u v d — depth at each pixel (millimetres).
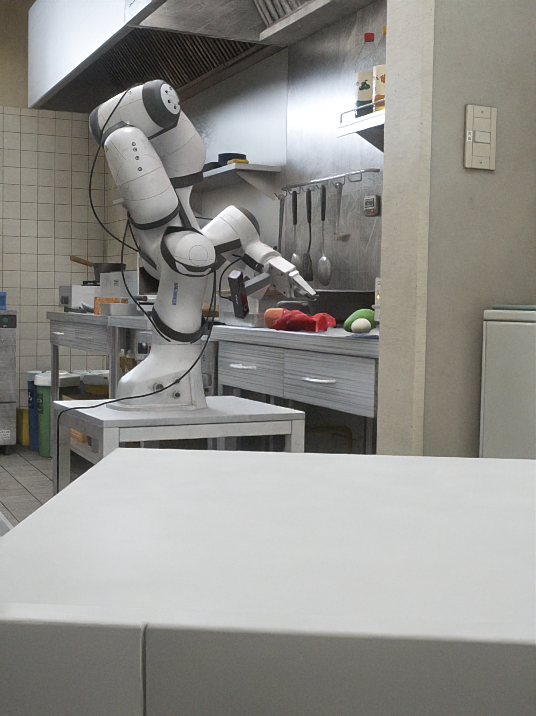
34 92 5029
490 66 1949
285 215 3855
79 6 4168
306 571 414
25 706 350
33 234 6046
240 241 2433
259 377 2649
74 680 348
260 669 343
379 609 369
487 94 1950
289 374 2481
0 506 4170
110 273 4871
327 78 3533
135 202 2140
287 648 342
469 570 420
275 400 3837
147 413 2090
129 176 2121
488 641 337
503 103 1967
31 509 4120
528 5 1978
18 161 5984
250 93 4165
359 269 3334
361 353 2137
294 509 523
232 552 441
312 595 384
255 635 342
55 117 6061
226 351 2860
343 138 3429
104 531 473
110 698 348
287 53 3837
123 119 2164
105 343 4240
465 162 1931
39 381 5429
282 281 2409
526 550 452
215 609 366
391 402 1984
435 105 1903
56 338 5102
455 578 408
